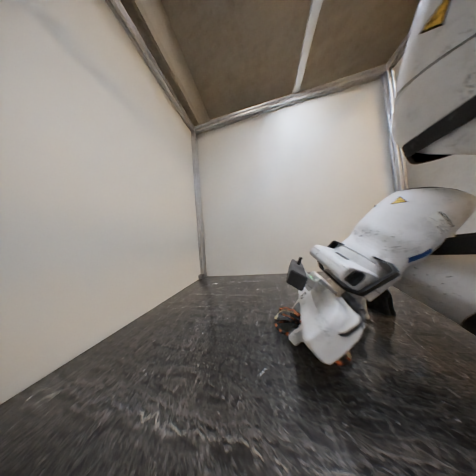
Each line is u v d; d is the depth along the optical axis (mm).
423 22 122
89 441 121
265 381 161
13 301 173
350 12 753
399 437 105
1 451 118
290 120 640
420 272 157
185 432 122
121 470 103
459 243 126
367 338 208
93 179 274
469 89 105
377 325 234
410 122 143
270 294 419
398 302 297
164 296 448
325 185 604
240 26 771
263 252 671
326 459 99
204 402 145
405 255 146
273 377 165
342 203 588
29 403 157
